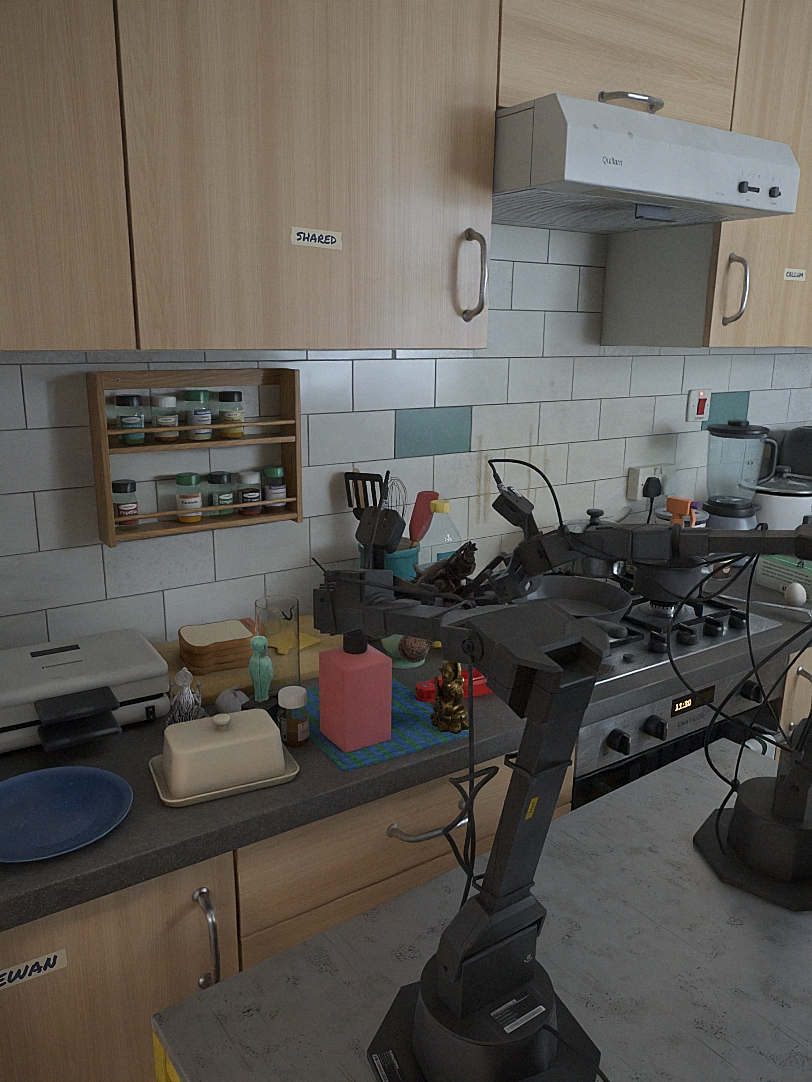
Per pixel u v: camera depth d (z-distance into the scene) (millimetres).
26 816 985
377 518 942
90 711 1098
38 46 959
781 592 1880
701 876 1044
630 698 1365
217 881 1030
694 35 1525
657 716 1457
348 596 837
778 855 1022
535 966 784
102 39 994
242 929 1068
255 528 1585
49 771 1066
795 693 1728
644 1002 847
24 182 981
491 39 1290
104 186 1030
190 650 1349
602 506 2116
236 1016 824
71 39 976
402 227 1275
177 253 1097
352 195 1218
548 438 1959
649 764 1492
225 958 1063
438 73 1252
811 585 1805
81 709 1094
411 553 1608
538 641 621
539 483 1975
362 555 1626
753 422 2395
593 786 1414
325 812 1061
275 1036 802
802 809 1015
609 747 1407
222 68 1077
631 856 1082
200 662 1352
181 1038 798
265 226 1155
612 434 2078
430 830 1219
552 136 1235
